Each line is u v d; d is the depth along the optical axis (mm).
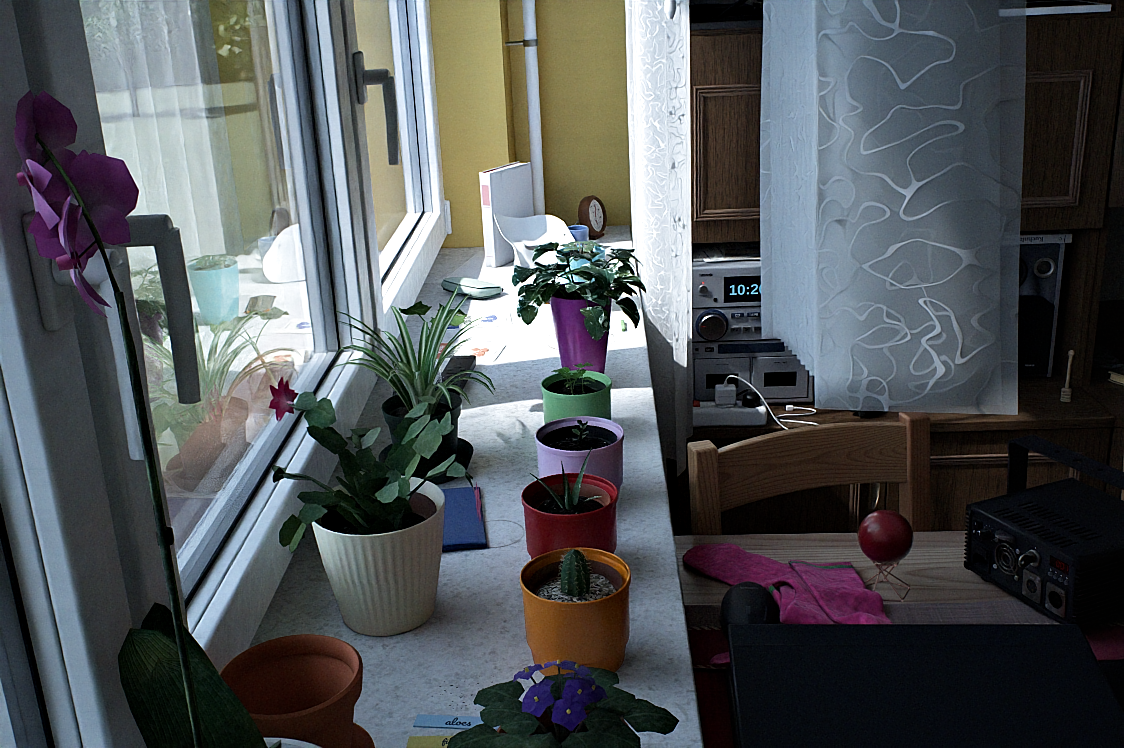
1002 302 2528
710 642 1253
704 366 2479
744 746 1009
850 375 519
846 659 1097
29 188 646
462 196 2563
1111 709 1027
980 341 525
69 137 658
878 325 512
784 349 2463
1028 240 2499
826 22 498
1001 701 1041
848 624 1139
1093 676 1063
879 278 536
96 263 682
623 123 2718
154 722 717
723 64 2310
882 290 549
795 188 586
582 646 1038
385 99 1637
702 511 1497
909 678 1071
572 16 2640
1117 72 2297
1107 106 2320
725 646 1245
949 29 492
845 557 1412
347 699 893
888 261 524
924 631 1125
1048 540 1243
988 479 2438
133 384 613
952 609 1292
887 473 1563
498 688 880
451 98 2492
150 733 711
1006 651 1096
